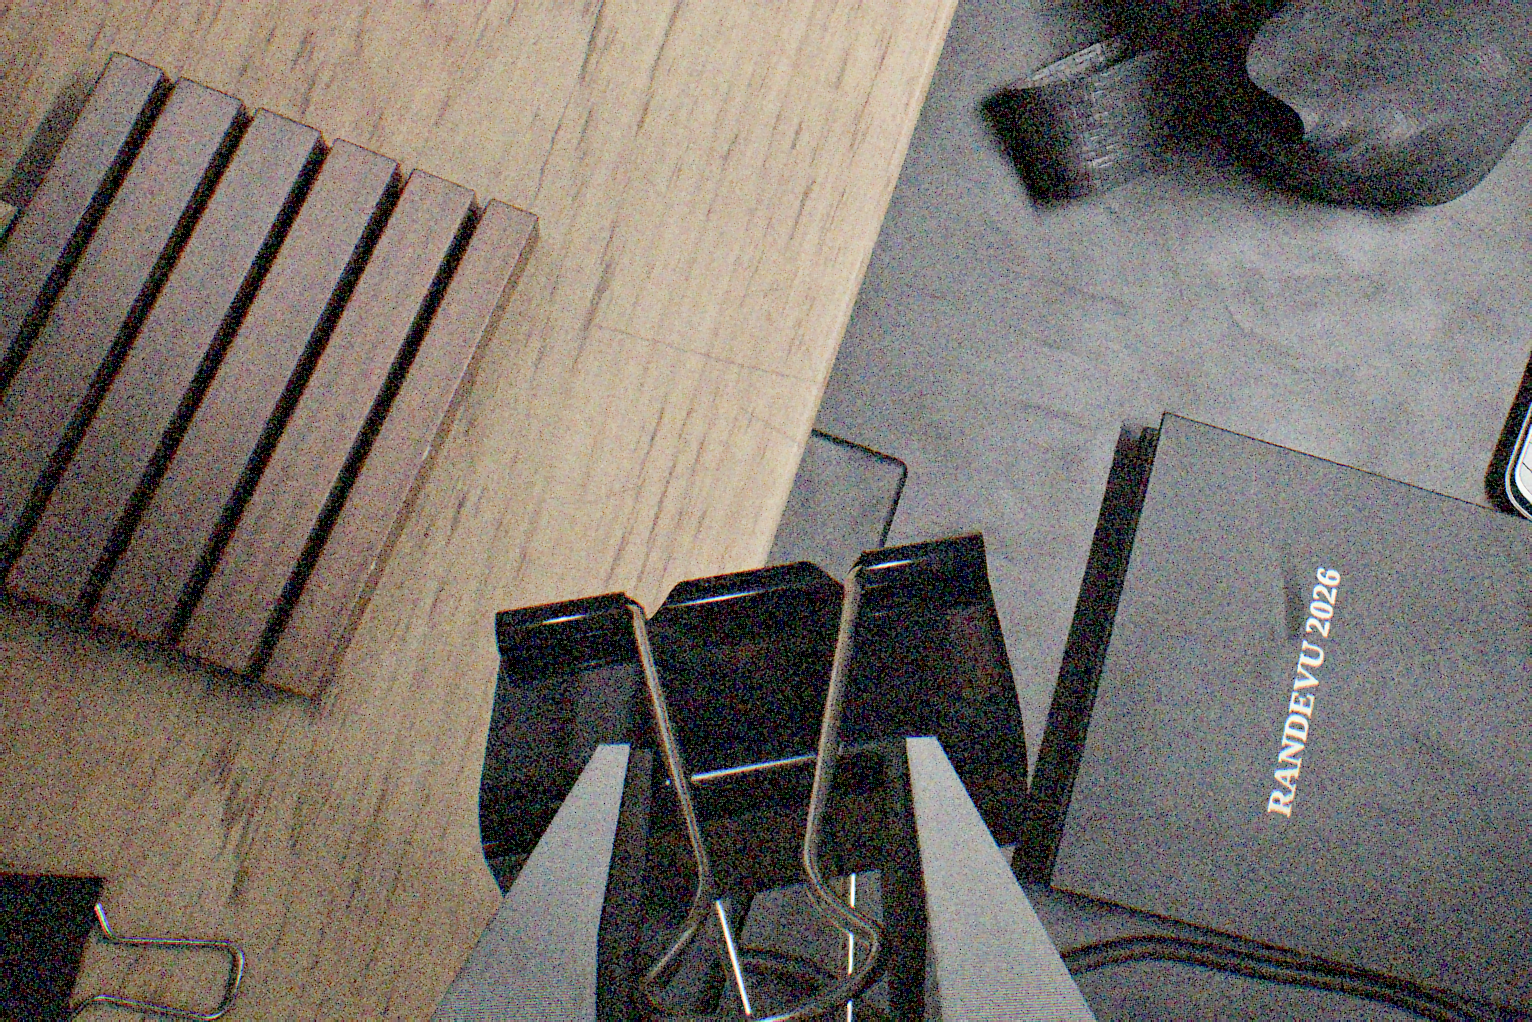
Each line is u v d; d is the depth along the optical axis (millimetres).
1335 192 744
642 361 463
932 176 737
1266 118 772
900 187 734
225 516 417
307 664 409
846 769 200
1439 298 767
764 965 629
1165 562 692
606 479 454
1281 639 694
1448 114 736
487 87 473
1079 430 723
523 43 478
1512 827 693
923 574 224
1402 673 699
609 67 481
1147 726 676
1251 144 744
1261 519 704
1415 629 705
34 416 411
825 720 200
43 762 415
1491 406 759
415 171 441
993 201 740
